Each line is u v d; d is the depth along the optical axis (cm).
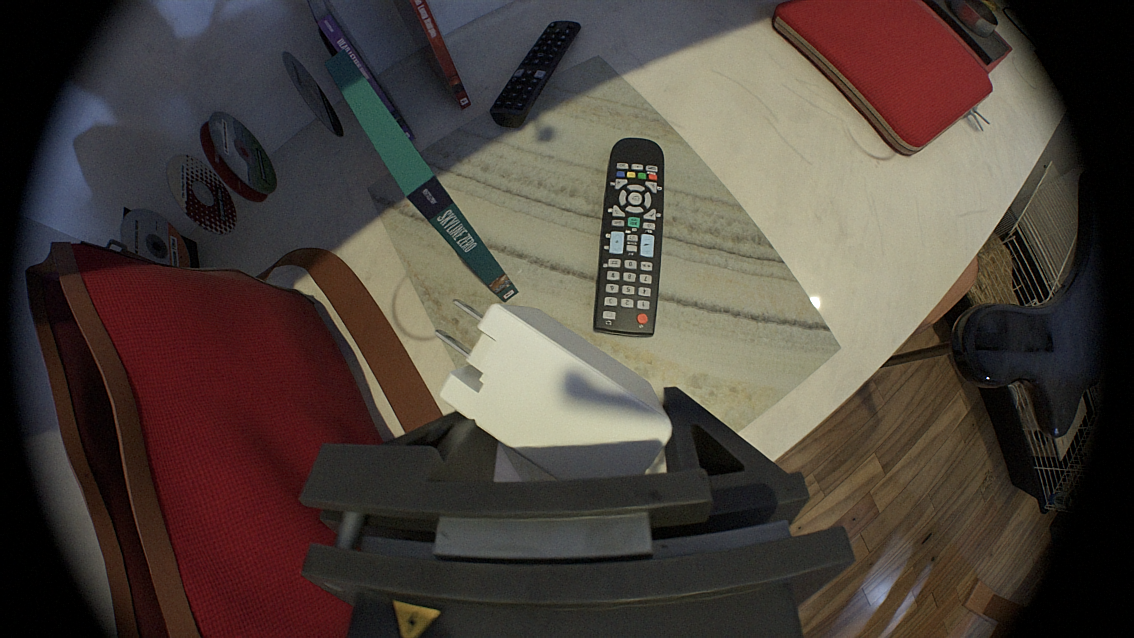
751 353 32.3
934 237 32.3
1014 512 77.7
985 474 84.1
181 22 21.4
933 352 61.4
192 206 31.0
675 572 5.7
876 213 33.6
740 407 31.5
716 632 5.0
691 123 37.5
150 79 23.4
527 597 5.7
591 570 6.0
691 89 38.4
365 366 36.0
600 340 33.9
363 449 8.5
